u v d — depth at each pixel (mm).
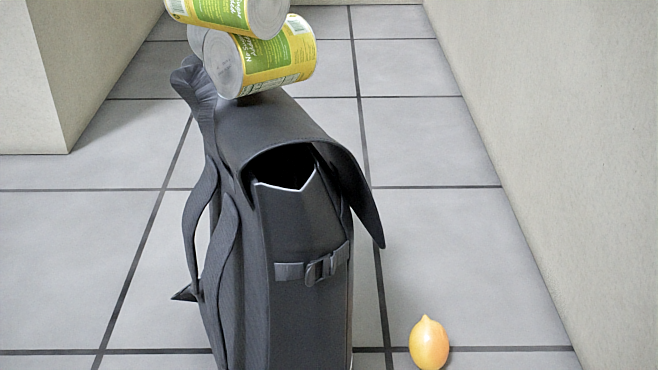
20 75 1337
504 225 1209
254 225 608
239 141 583
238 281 752
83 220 1234
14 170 1394
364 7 2354
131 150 1465
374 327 989
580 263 918
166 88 1755
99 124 1576
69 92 1458
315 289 643
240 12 556
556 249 1013
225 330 832
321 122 1575
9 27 1276
